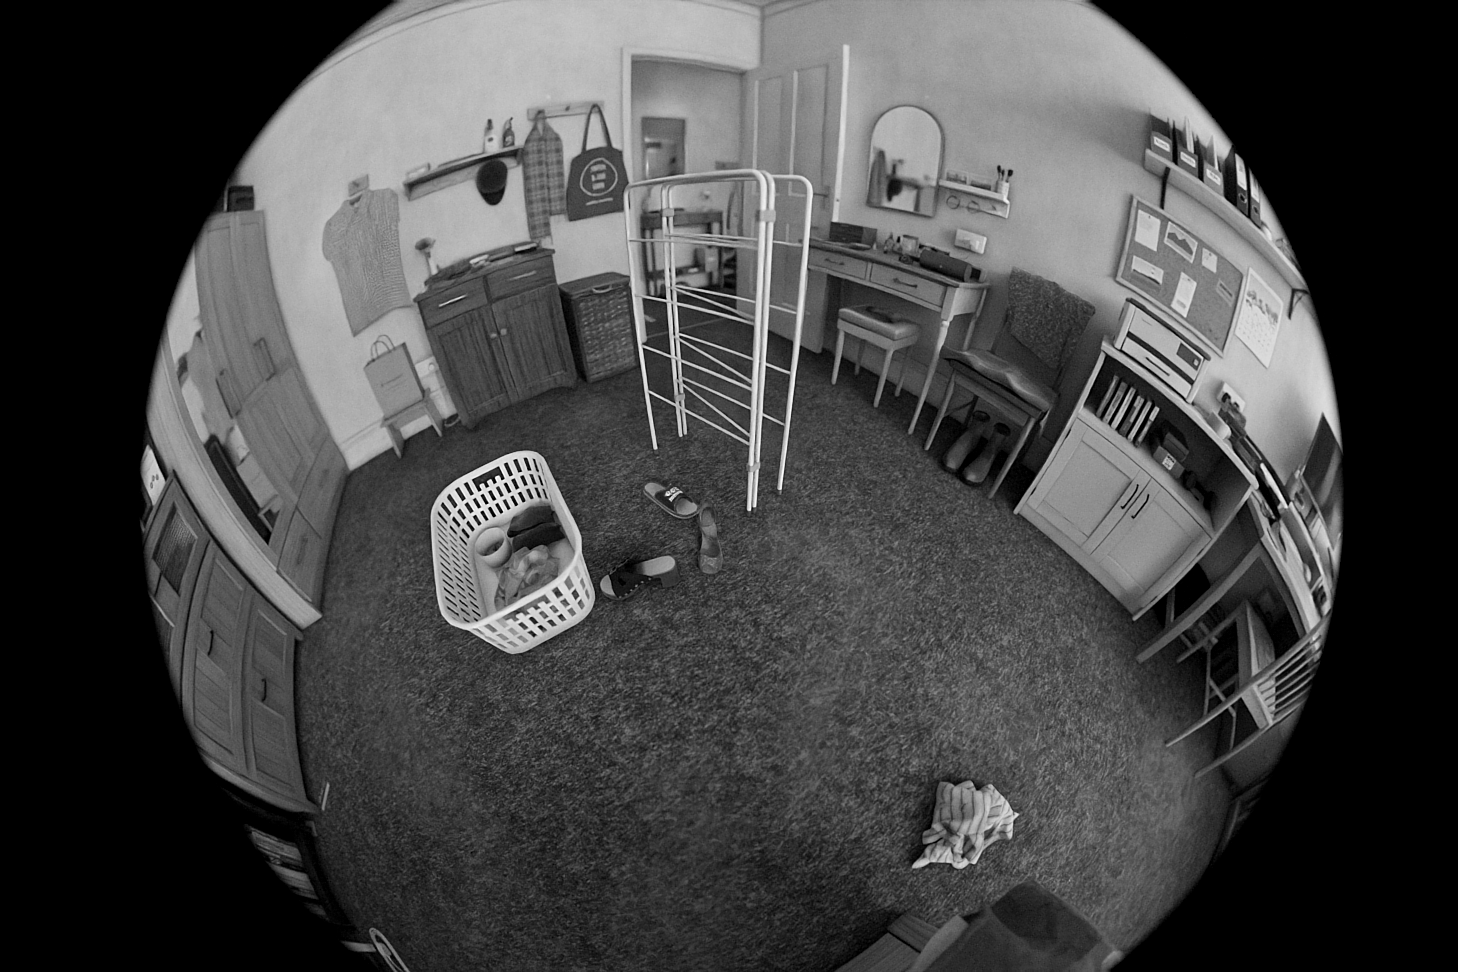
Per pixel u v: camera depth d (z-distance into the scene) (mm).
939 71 732
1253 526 295
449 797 515
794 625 971
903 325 1551
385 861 266
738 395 1838
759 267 692
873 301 1884
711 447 1524
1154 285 612
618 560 1110
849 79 1077
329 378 1072
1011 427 1510
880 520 1251
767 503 1301
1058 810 476
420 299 1054
